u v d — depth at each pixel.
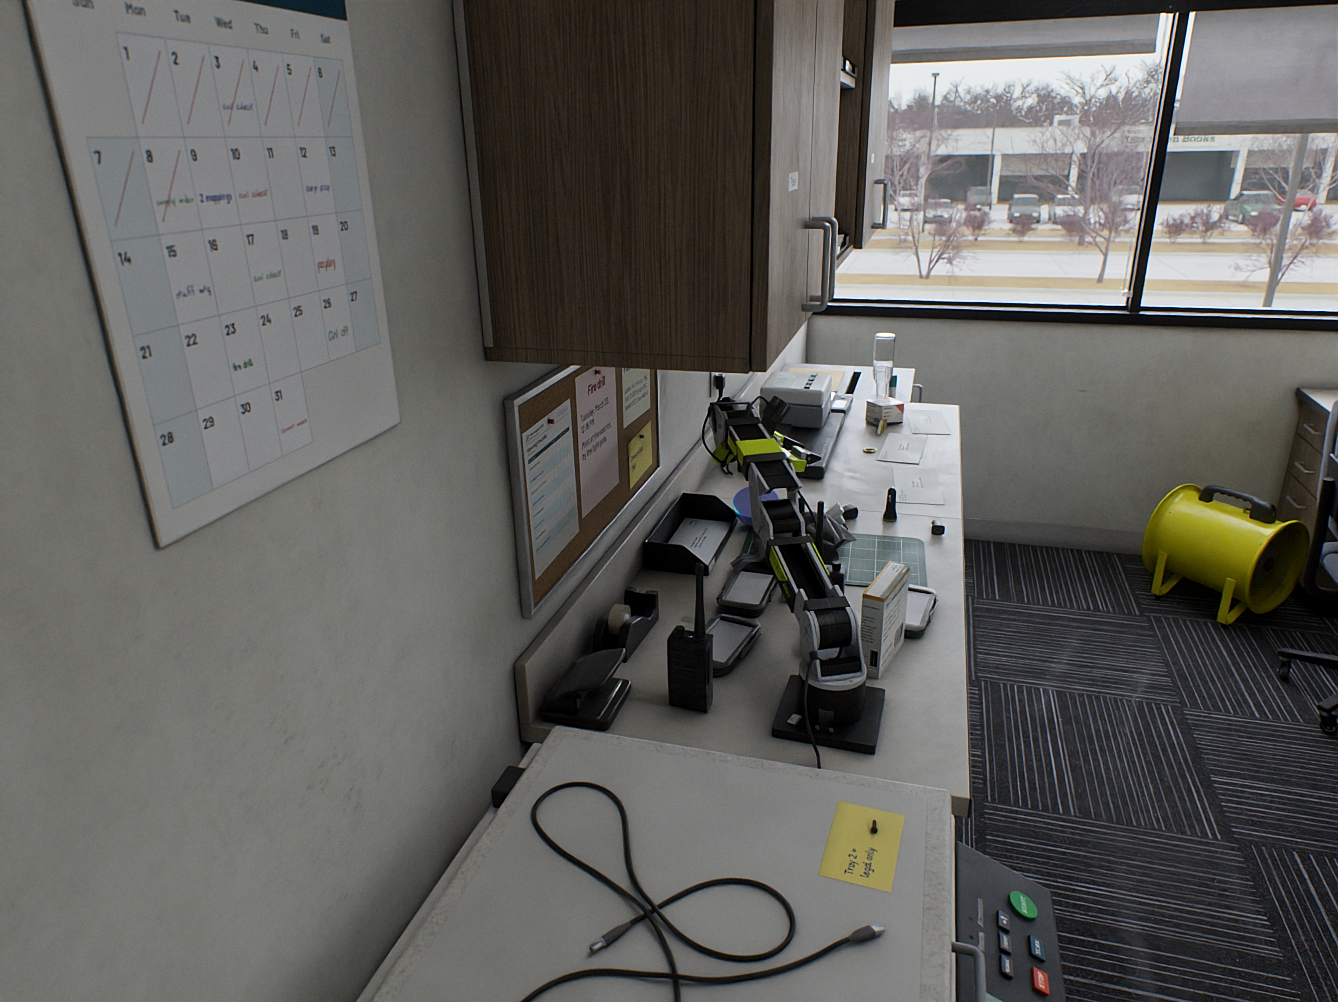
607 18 0.933
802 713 1.280
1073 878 2.200
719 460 1.691
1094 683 2.978
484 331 1.099
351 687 0.902
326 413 0.822
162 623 0.667
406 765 1.017
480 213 1.047
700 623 1.274
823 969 0.840
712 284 1.000
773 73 0.913
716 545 1.853
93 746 0.618
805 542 1.413
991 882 1.033
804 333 3.862
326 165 0.793
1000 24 3.380
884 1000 0.809
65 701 0.595
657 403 1.793
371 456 0.902
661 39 0.926
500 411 1.167
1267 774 2.542
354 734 0.914
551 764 1.125
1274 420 3.553
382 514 0.929
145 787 0.664
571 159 0.995
